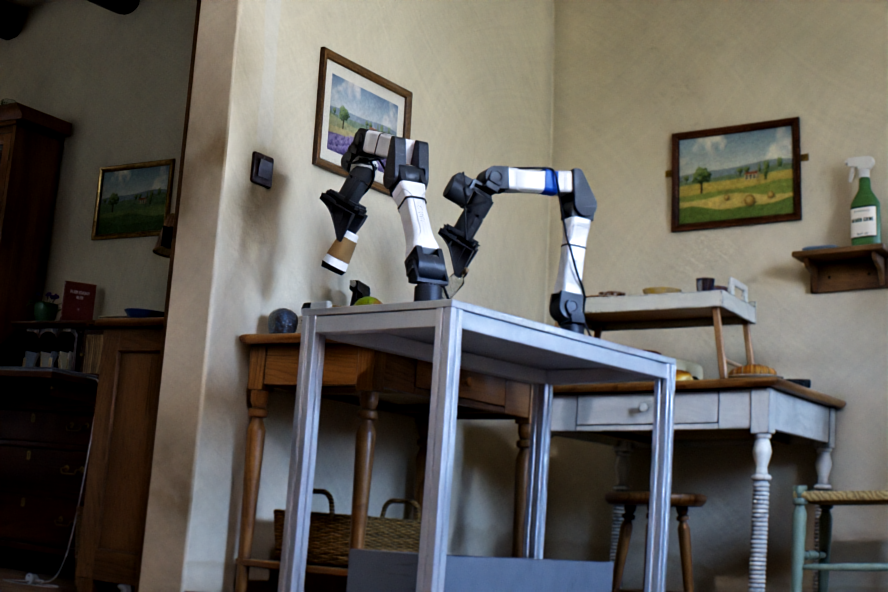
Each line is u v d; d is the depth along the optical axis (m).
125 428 3.838
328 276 3.913
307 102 3.966
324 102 4.018
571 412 3.928
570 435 4.129
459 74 4.612
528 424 3.826
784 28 4.543
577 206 3.518
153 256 6.164
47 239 6.611
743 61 4.611
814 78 4.413
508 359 3.493
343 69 4.114
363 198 4.096
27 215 6.544
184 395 3.492
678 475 4.278
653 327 4.208
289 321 3.591
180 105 6.358
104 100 6.707
